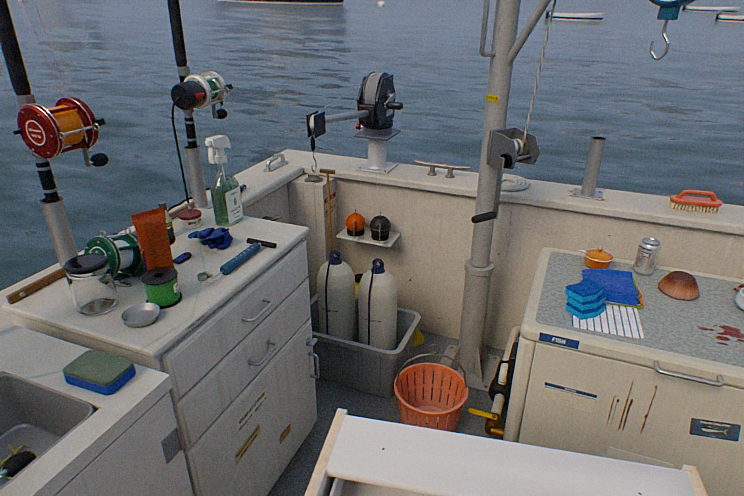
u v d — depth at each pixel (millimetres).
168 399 969
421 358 2340
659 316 1558
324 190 2257
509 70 1679
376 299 2009
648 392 1450
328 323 2155
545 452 851
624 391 1478
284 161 2378
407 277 2431
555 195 2026
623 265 1844
